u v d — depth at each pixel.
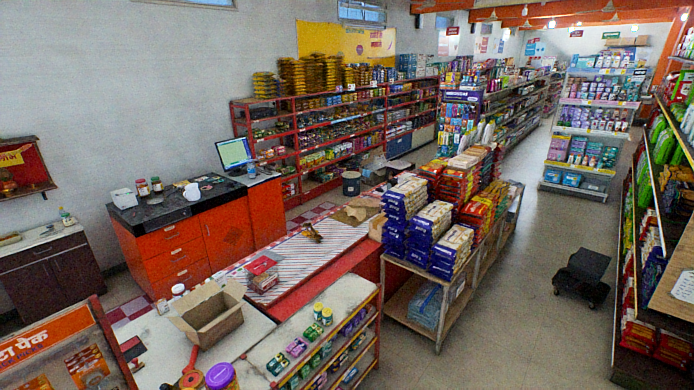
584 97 4.663
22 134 2.702
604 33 9.873
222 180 3.526
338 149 5.499
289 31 4.533
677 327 1.953
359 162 6.220
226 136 4.177
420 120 7.664
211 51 3.755
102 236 3.353
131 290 3.288
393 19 6.384
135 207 2.957
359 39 5.730
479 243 2.690
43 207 2.926
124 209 2.922
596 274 2.781
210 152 4.059
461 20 8.849
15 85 2.601
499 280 3.315
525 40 14.284
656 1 6.802
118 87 3.141
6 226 2.766
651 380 2.132
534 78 7.778
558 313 2.885
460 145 3.029
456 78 5.178
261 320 1.864
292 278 2.196
